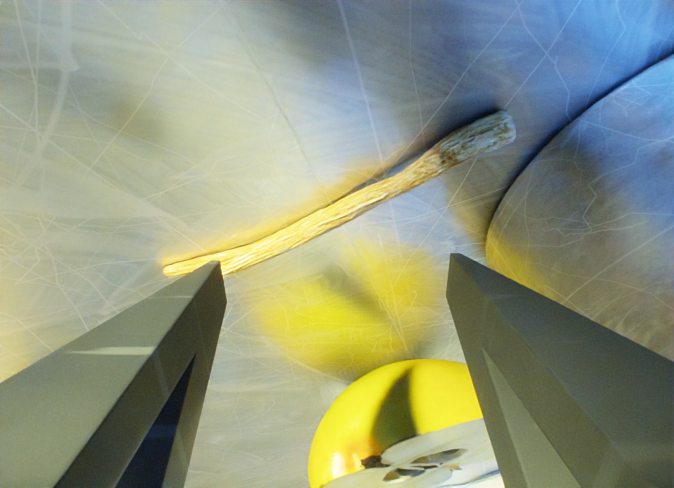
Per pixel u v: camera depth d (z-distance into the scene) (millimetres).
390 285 169
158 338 79
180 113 102
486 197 148
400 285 171
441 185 139
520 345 77
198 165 112
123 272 131
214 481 263
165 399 81
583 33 113
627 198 118
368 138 119
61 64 88
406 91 112
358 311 176
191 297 91
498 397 87
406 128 120
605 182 122
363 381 193
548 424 71
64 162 103
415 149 126
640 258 115
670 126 116
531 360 74
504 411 86
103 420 63
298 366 194
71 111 95
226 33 92
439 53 107
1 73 87
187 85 98
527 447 83
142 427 73
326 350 191
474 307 94
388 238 150
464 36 106
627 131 121
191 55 93
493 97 120
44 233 115
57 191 107
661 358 71
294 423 234
